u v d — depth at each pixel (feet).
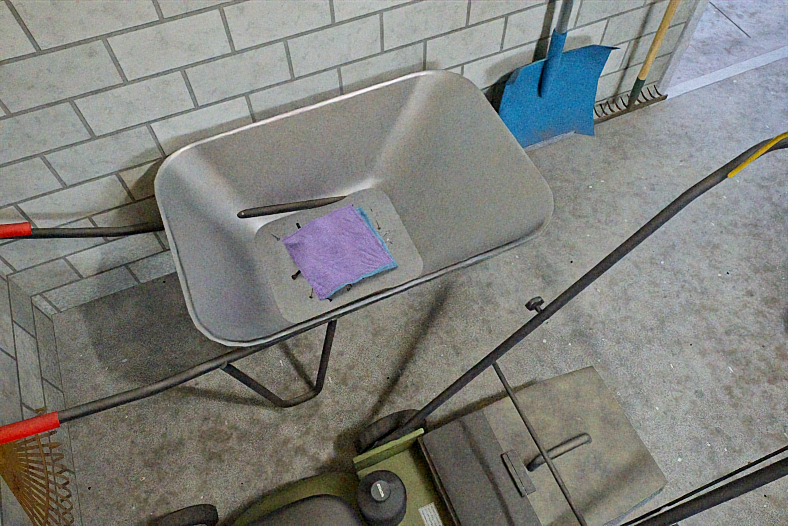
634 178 7.103
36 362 5.496
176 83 4.677
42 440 5.061
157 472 5.432
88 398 5.800
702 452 5.458
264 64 4.862
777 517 5.173
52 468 5.053
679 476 5.353
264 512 4.776
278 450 5.515
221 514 5.239
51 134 4.597
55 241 5.476
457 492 4.546
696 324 6.114
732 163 3.347
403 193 5.570
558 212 6.863
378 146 5.580
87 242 5.645
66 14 3.949
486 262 6.530
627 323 6.129
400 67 5.480
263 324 4.775
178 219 4.700
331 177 5.570
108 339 6.119
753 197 6.932
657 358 5.929
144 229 5.157
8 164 4.656
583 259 6.533
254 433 5.599
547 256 6.559
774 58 8.114
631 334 6.066
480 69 5.929
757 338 6.027
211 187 5.159
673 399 5.714
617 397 5.730
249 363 5.960
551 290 6.339
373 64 5.323
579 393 4.807
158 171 4.821
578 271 6.455
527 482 4.514
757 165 7.175
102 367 5.963
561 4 5.414
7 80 4.139
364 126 5.425
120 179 5.206
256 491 5.333
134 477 5.413
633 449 4.571
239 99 5.037
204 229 4.941
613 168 7.186
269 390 5.813
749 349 5.967
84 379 5.901
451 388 4.432
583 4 5.796
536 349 5.995
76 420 5.691
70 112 4.514
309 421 5.650
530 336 6.069
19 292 5.699
